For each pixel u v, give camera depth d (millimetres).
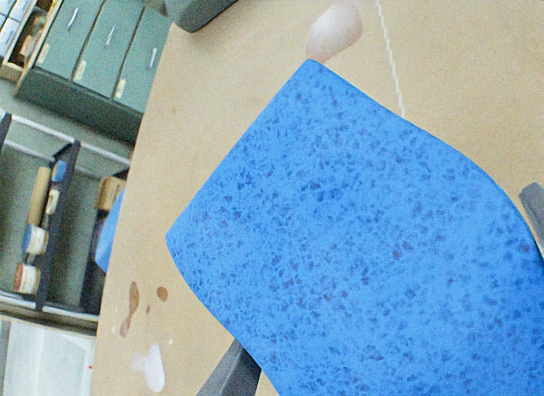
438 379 71
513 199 130
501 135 139
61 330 1760
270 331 94
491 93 146
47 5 2031
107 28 1955
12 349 3934
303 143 90
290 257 91
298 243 90
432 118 164
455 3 168
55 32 1752
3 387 4023
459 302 70
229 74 295
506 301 65
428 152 75
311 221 88
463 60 159
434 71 169
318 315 87
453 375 70
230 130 271
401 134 78
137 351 280
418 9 184
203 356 226
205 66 329
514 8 145
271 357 93
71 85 1826
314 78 89
